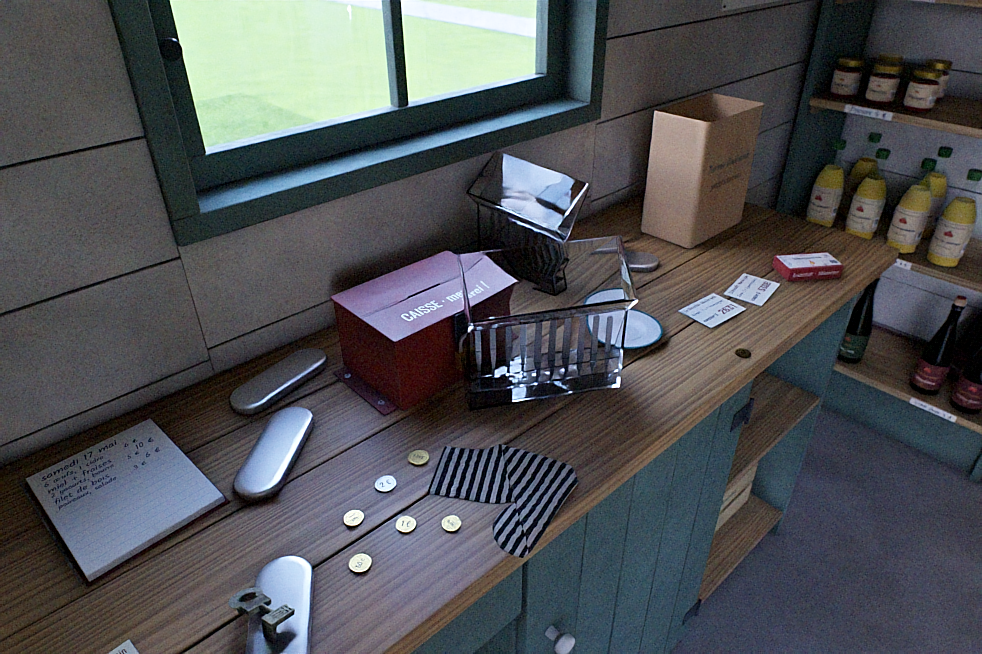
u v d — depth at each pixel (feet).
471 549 2.473
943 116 5.832
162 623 2.228
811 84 6.390
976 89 6.292
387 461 2.868
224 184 3.311
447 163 3.872
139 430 2.991
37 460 2.897
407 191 3.807
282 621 2.106
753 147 4.590
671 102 5.224
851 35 6.526
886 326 7.789
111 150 2.693
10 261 2.603
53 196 2.616
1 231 2.542
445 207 4.053
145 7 2.537
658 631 4.486
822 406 7.675
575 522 2.901
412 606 2.275
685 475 3.615
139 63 2.600
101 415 3.103
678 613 4.647
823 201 6.798
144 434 2.968
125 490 2.683
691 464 3.611
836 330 4.945
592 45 4.322
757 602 5.551
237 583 2.359
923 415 6.864
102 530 2.511
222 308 3.310
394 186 3.731
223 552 2.473
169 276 3.063
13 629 2.211
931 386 6.722
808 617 5.424
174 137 2.799
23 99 2.423
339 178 3.423
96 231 2.776
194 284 3.161
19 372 2.783
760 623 5.388
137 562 2.440
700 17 5.042
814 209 6.897
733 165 4.502
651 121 5.141
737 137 4.387
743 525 5.843
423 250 4.070
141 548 2.465
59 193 2.627
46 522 2.603
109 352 3.011
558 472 2.765
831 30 6.188
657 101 5.096
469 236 4.292
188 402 3.226
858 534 6.123
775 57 6.062
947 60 6.377
